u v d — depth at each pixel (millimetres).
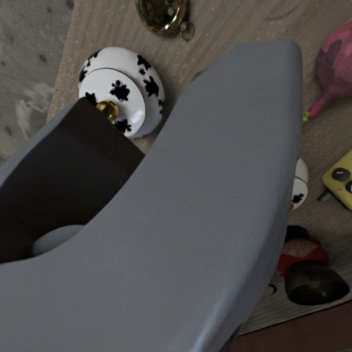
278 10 189
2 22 836
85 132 86
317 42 202
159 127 267
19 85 989
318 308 372
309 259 314
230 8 190
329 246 409
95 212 91
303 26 195
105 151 96
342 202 276
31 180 68
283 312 421
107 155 96
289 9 188
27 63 926
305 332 368
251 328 464
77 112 85
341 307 342
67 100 252
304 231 358
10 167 65
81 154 83
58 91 246
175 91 238
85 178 86
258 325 454
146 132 235
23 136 1164
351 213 344
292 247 323
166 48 212
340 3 183
